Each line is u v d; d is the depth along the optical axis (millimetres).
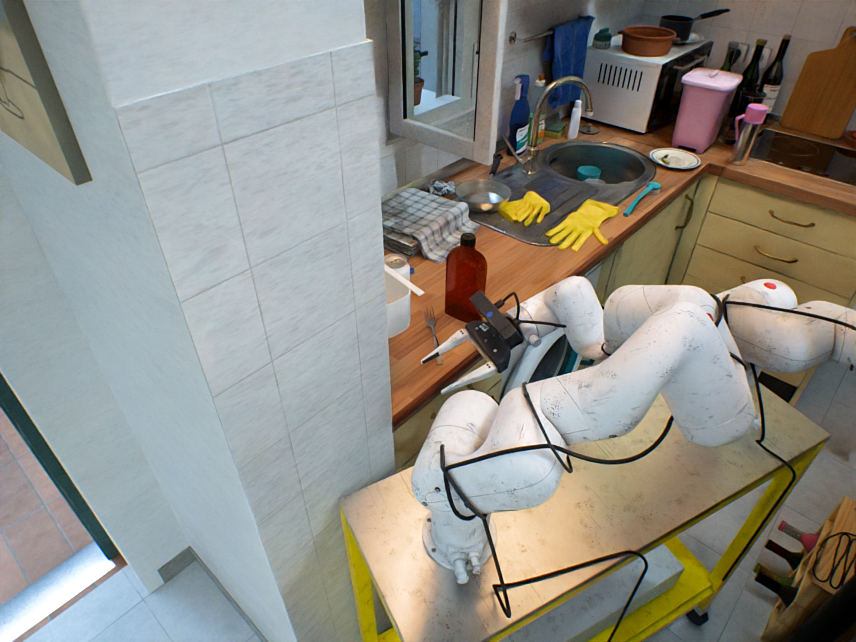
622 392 602
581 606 1357
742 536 1351
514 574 896
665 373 584
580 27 2003
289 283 718
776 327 852
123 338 920
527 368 1592
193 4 492
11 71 577
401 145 1671
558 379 675
